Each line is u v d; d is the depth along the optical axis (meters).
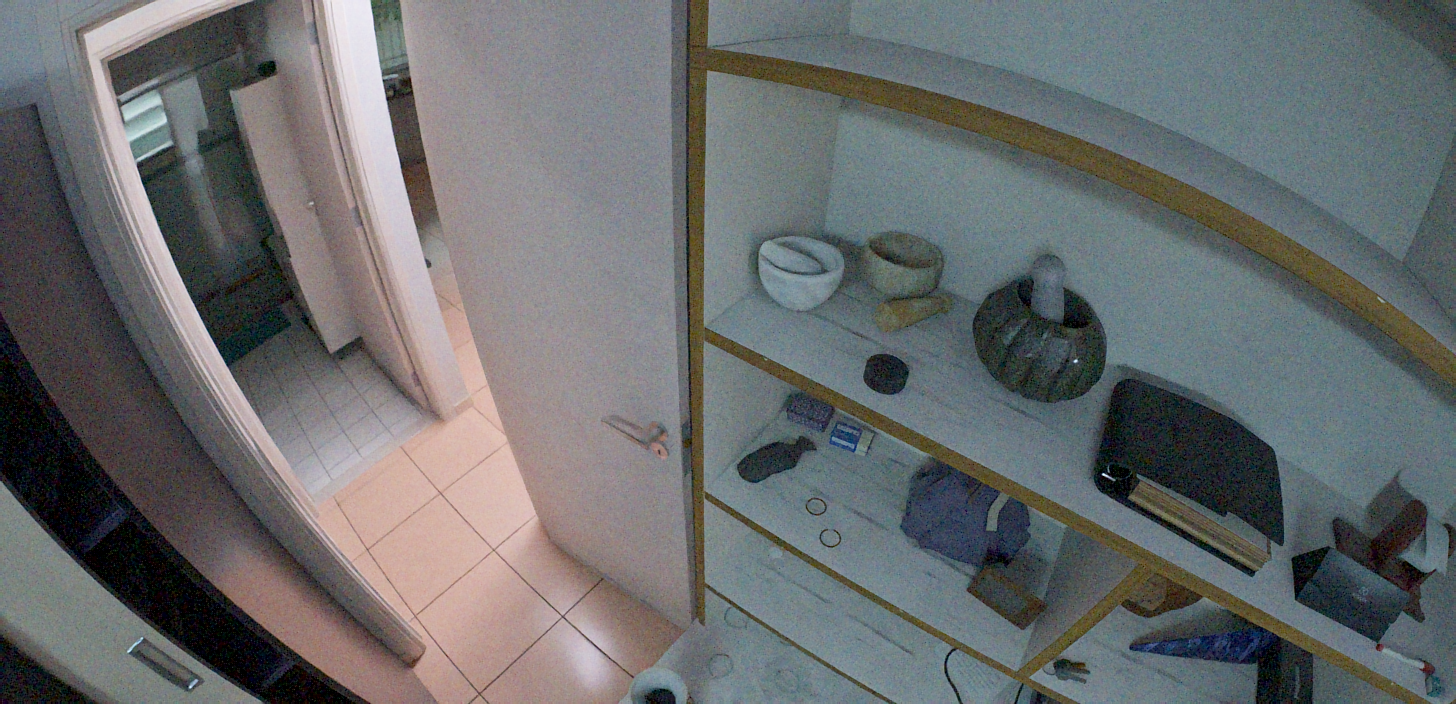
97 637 0.319
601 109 0.752
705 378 0.664
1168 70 0.389
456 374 2.480
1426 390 0.291
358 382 2.717
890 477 0.838
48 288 0.291
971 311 0.663
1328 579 0.301
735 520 0.990
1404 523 0.291
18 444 0.295
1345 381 0.378
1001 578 0.621
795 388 0.949
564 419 1.370
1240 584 0.351
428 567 1.930
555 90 0.775
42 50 0.260
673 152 0.736
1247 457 0.397
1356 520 0.382
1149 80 0.408
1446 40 0.137
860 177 0.689
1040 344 0.484
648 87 0.689
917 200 0.657
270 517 1.019
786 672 1.076
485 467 2.349
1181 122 0.407
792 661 1.096
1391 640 0.254
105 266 0.530
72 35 0.305
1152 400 0.474
